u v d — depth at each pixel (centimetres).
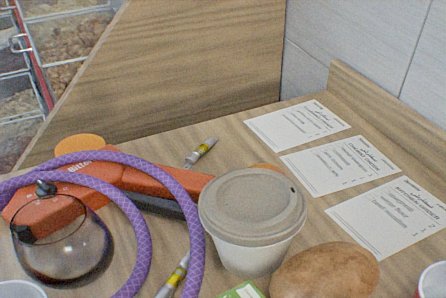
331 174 54.4
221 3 67.7
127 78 70.6
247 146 59.0
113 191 47.3
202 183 49.5
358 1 57.5
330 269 37.2
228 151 58.3
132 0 61.7
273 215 37.1
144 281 40.9
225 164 56.4
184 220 47.9
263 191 39.3
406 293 41.8
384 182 53.2
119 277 43.9
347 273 36.9
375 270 38.2
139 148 59.2
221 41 72.8
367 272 37.4
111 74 68.9
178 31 68.2
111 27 63.8
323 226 48.3
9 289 38.8
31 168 56.6
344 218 49.0
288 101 66.9
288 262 39.7
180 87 76.2
